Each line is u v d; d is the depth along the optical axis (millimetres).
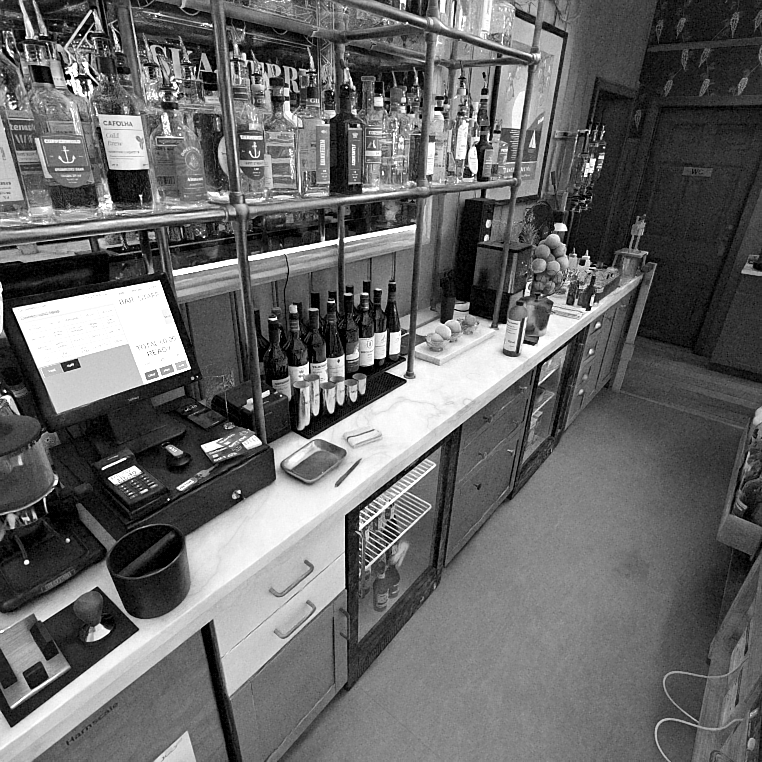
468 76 2196
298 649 1295
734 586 1951
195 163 937
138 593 833
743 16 3564
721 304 4254
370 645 1693
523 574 2159
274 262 1620
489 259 2258
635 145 4250
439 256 2328
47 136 748
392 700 1660
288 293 1747
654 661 1813
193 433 1220
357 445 1375
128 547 910
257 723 1260
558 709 1649
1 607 859
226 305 1556
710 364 4177
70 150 773
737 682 1446
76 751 859
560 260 2531
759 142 3817
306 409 1390
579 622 1951
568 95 3087
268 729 1314
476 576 2141
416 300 1648
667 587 2118
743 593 1636
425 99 1375
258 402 1219
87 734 866
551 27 2599
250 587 1033
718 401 3684
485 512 2283
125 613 883
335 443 1390
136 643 832
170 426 1207
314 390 1412
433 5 1275
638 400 3659
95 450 1144
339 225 1747
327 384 1490
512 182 1932
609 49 3384
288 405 1384
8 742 693
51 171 767
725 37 3663
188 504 1023
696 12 3718
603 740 1568
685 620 1973
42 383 988
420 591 1918
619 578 2155
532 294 2616
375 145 1314
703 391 3826
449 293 2253
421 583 1919
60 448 1147
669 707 1666
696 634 1918
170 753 1059
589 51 3131
